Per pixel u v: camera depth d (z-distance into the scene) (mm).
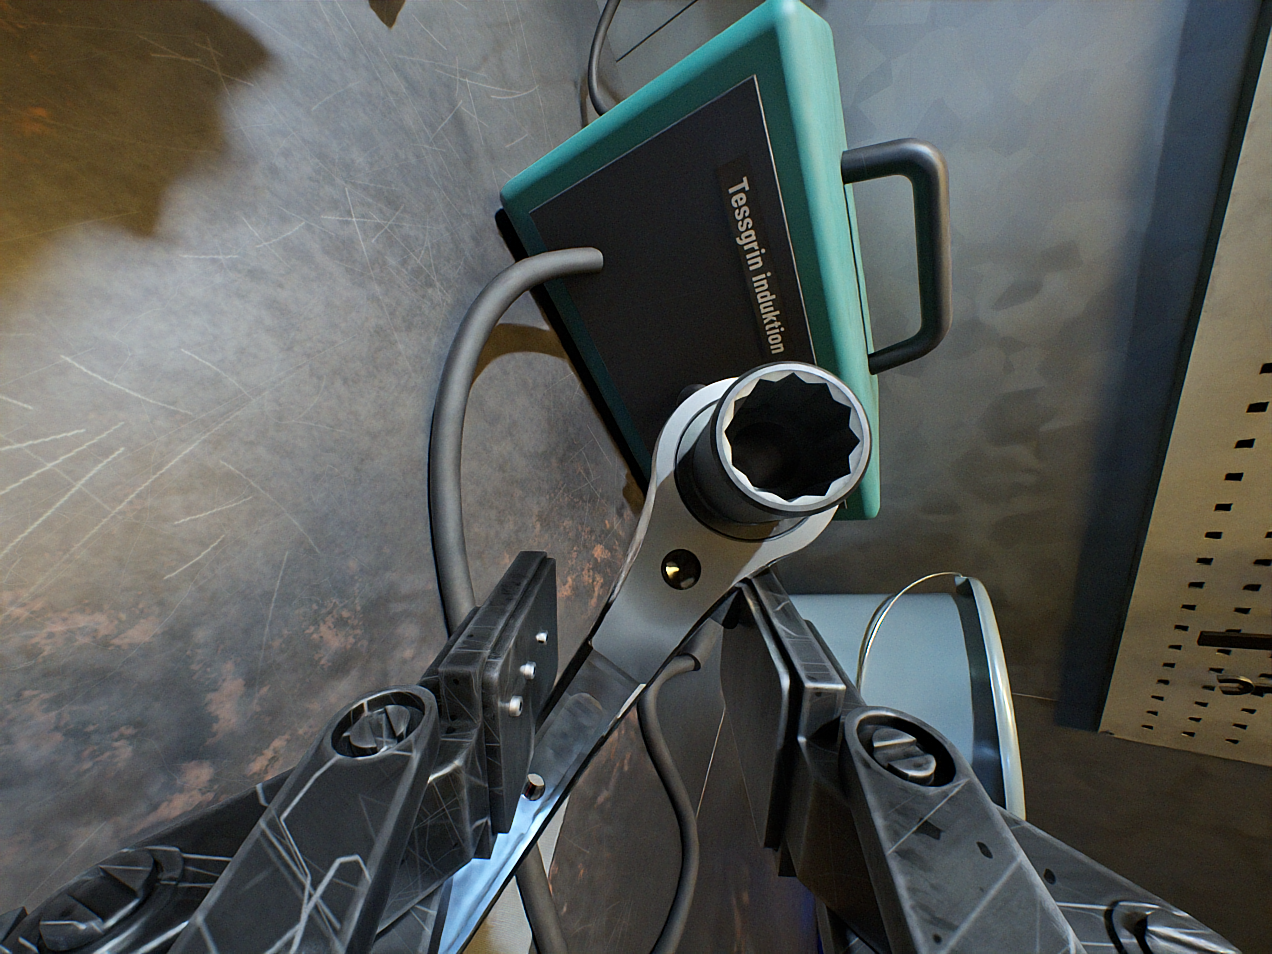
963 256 399
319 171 191
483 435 254
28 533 121
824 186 200
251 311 167
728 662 88
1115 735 646
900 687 441
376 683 194
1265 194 301
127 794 132
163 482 144
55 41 132
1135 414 417
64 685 124
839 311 231
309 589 176
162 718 140
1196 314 353
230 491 158
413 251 226
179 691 143
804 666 56
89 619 129
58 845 121
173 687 142
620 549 360
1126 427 426
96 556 131
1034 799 846
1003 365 437
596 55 342
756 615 70
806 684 53
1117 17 292
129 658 135
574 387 327
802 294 230
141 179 145
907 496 568
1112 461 449
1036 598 580
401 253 220
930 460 527
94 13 139
